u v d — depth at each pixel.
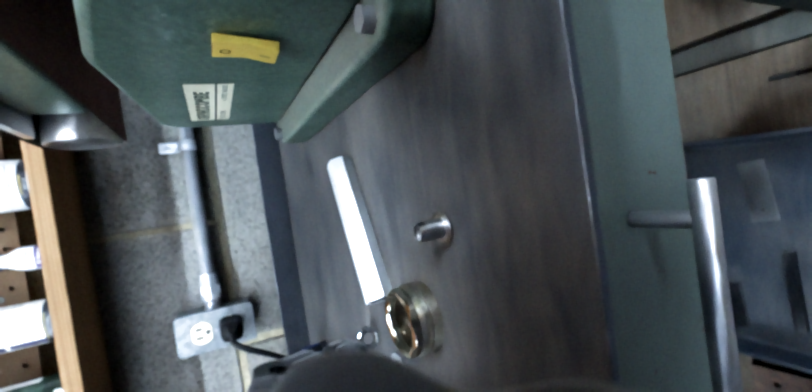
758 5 0.617
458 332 0.229
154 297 0.596
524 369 0.180
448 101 0.204
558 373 0.161
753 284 0.673
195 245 0.624
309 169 0.501
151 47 0.221
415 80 0.231
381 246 0.317
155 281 0.598
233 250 0.649
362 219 0.322
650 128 0.234
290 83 0.325
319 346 0.548
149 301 0.593
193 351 0.574
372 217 0.326
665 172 0.239
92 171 0.569
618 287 0.215
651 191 0.232
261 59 0.242
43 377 0.484
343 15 0.218
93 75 0.358
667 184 0.240
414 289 0.251
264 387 0.112
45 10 0.263
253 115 0.413
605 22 0.220
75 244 0.511
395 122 0.263
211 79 0.287
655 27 0.241
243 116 0.411
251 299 0.658
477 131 0.186
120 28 0.195
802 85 0.586
